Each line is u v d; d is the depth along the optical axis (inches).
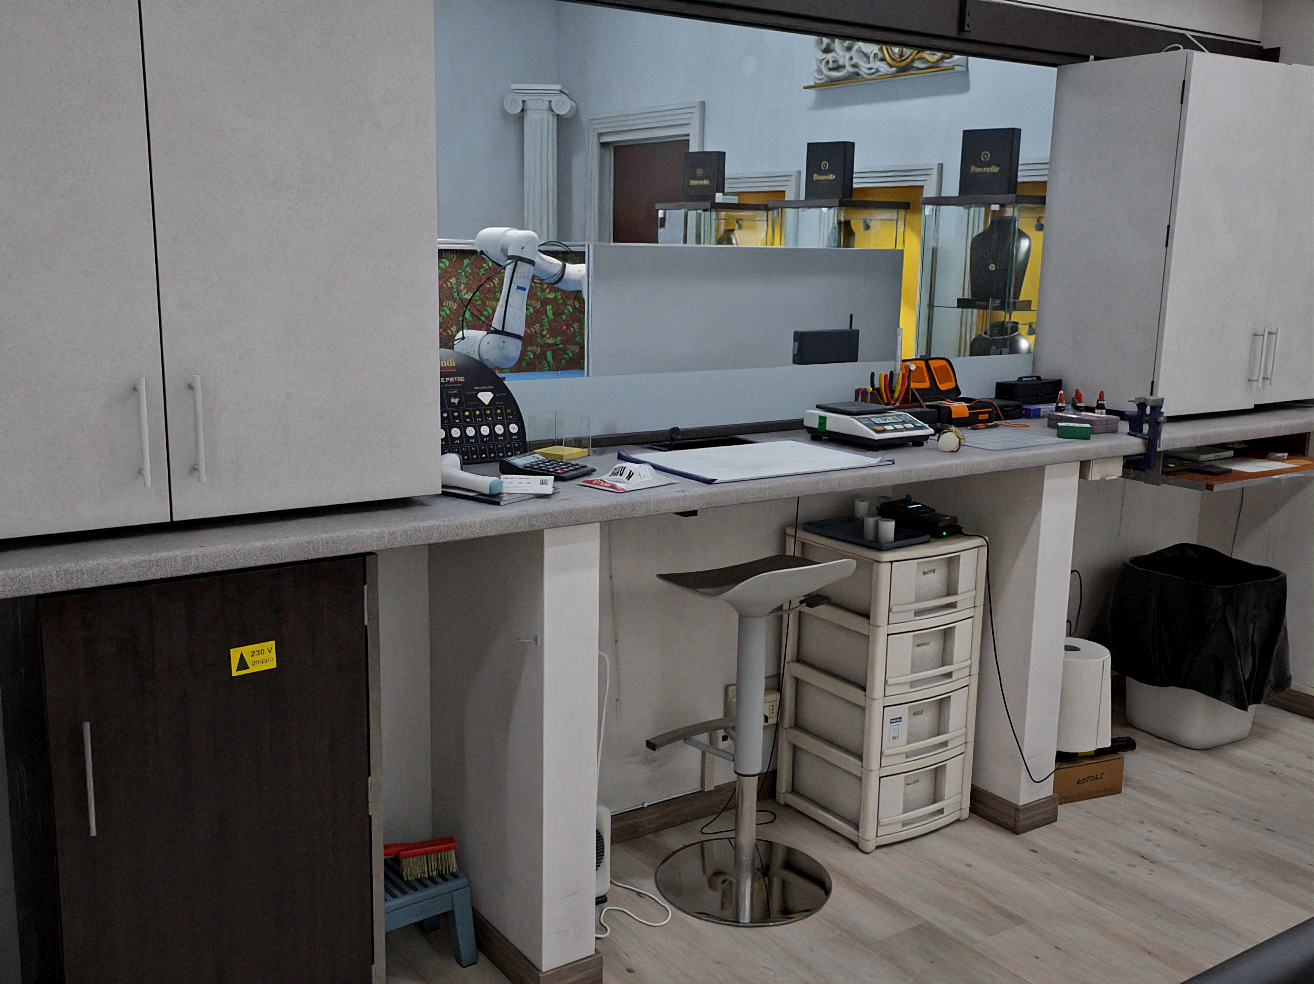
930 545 121.27
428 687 110.15
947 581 124.89
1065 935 109.95
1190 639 146.52
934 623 122.43
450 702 106.93
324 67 79.13
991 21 132.45
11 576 70.20
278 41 77.33
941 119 206.13
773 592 106.62
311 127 79.29
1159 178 132.68
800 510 131.27
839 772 127.56
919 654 124.39
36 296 72.27
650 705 124.44
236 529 80.59
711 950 106.29
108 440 75.70
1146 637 150.83
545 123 287.38
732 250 163.59
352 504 88.66
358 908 87.75
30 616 75.75
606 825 112.23
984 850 124.81
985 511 128.02
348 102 80.32
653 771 126.08
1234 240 137.47
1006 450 117.52
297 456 82.33
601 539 117.77
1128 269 136.57
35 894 84.41
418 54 82.36
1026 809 128.12
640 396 117.68
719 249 162.43
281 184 78.84
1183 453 143.56
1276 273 143.52
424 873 102.76
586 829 97.64
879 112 217.13
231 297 78.28
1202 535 172.27
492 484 90.60
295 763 83.27
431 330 86.09
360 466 84.88
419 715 110.12
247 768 81.47
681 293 160.35
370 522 83.23
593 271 152.73
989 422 134.37
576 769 96.12
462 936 102.58
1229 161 134.60
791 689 131.02
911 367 130.14
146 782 78.00
